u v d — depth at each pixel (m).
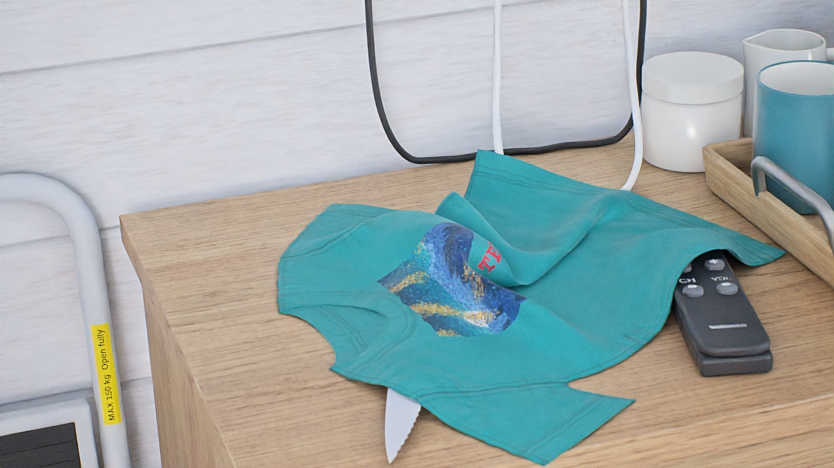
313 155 1.466
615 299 1.234
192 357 1.183
